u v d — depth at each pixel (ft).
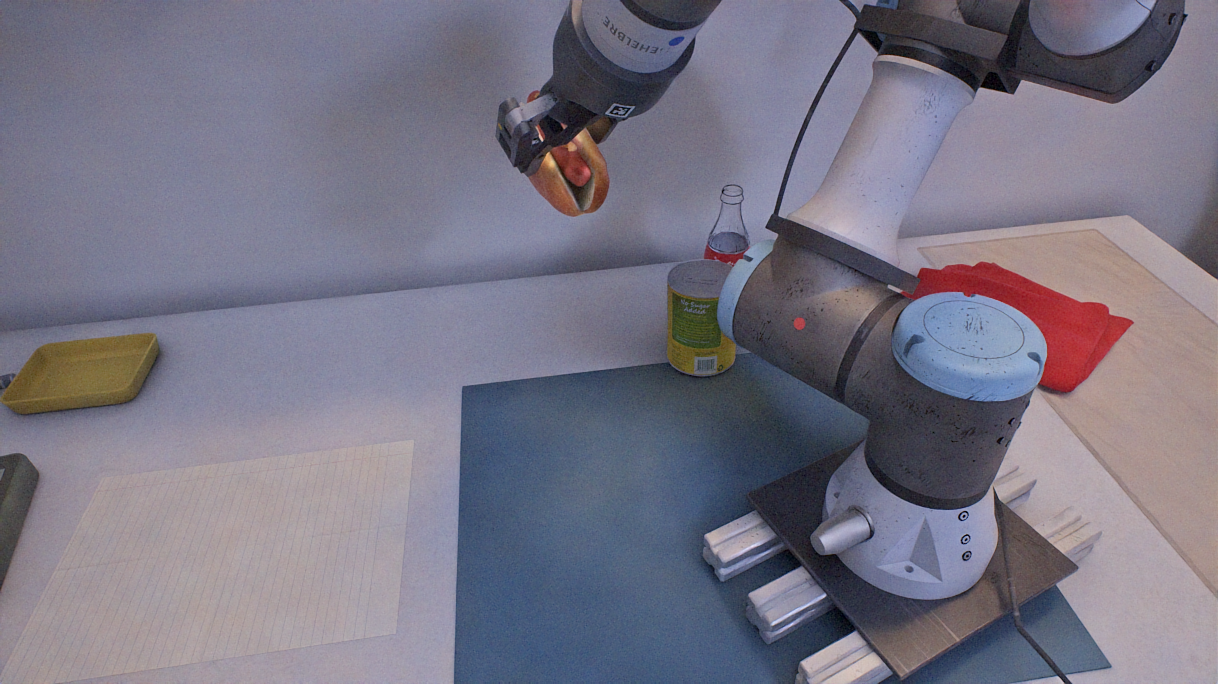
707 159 3.021
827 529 1.772
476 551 2.099
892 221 1.746
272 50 2.539
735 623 1.907
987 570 1.869
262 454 2.424
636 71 1.353
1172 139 3.278
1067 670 1.788
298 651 1.893
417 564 2.082
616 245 3.216
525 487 2.273
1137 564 2.015
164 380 2.724
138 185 2.764
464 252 3.133
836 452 2.187
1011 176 3.280
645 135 2.919
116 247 2.903
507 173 2.938
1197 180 3.437
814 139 3.033
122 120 2.613
